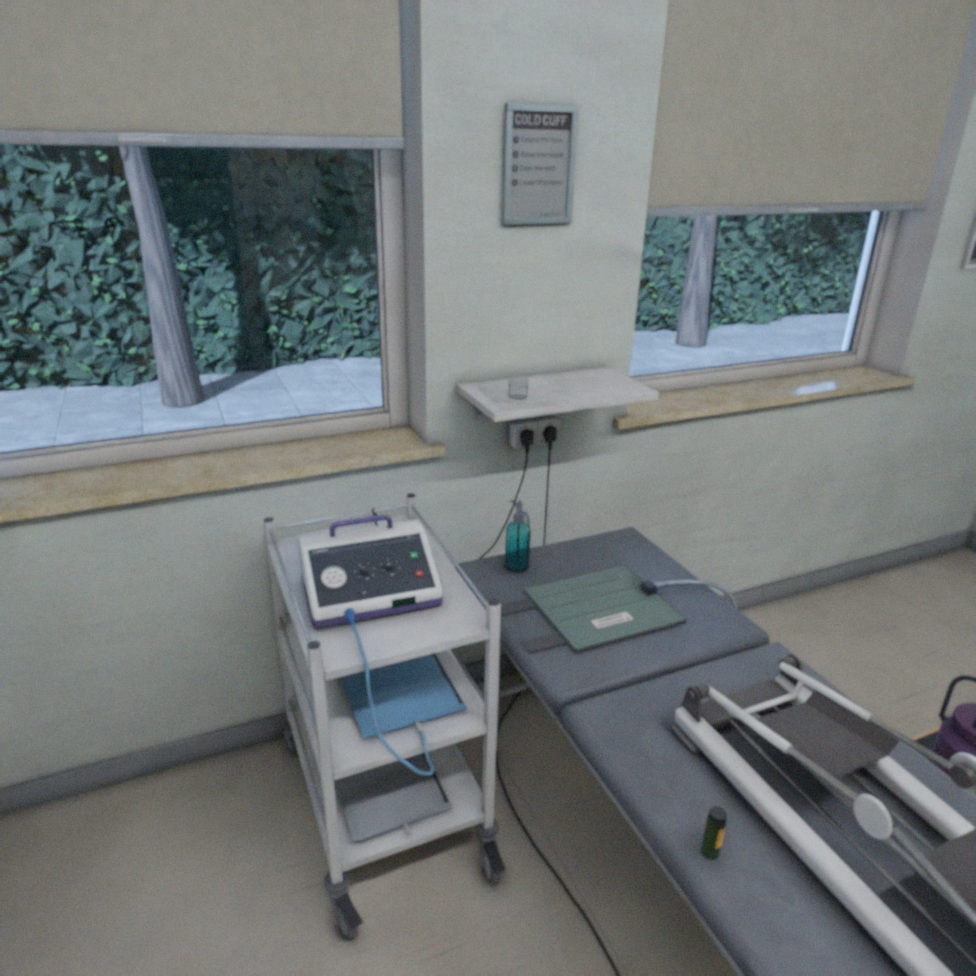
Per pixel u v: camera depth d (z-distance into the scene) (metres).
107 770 2.196
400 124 1.880
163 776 2.256
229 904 1.888
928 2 2.381
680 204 2.303
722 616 2.013
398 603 1.692
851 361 3.062
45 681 2.024
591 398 2.072
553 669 1.799
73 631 2.001
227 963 1.754
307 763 2.005
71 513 1.878
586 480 2.518
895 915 1.243
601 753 1.560
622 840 2.083
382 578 1.715
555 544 2.350
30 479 1.939
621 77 2.013
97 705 2.114
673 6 2.047
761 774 1.512
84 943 1.790
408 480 2.237
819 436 2.909
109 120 1.633
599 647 1.880
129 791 2.202
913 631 3.005
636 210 2.191
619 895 1.932
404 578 1.725
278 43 1.705
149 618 2.075
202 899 1.898
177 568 2.050
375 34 1.778
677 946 1.813
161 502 1.960
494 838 1.946
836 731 1.464
